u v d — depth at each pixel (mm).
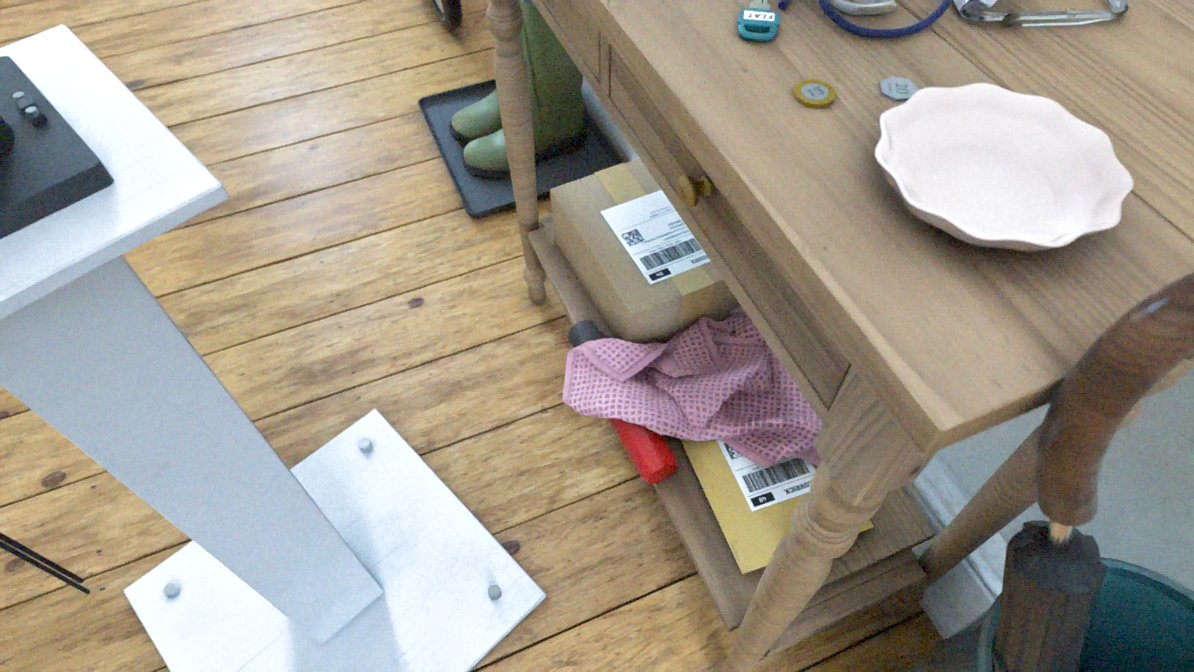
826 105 408
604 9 475
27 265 388
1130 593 603
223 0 1962
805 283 351
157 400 561
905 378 305
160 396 561
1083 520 341
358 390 1247
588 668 986
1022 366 308
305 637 1002
